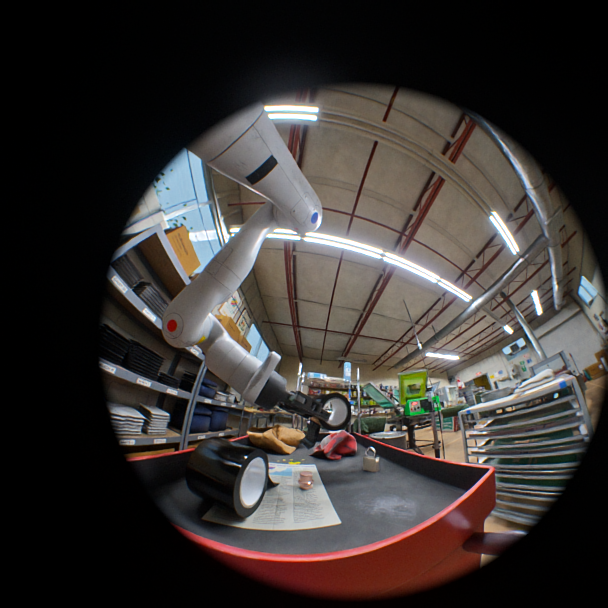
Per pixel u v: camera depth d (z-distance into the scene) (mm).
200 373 818
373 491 150
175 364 714
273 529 51
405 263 1839
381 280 2582
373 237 1787
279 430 424
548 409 350
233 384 158
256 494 87
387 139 471
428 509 84
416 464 200
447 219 1345
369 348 5090
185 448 455
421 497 112
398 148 539
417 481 160
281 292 2675
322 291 2740
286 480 163
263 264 2016
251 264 176
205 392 898
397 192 1159
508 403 464
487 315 2743
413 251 1944
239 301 1927
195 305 110
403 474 199
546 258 1064
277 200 118
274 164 66
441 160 537
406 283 2570
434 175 862
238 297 1868
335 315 3447
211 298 130
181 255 445
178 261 411
